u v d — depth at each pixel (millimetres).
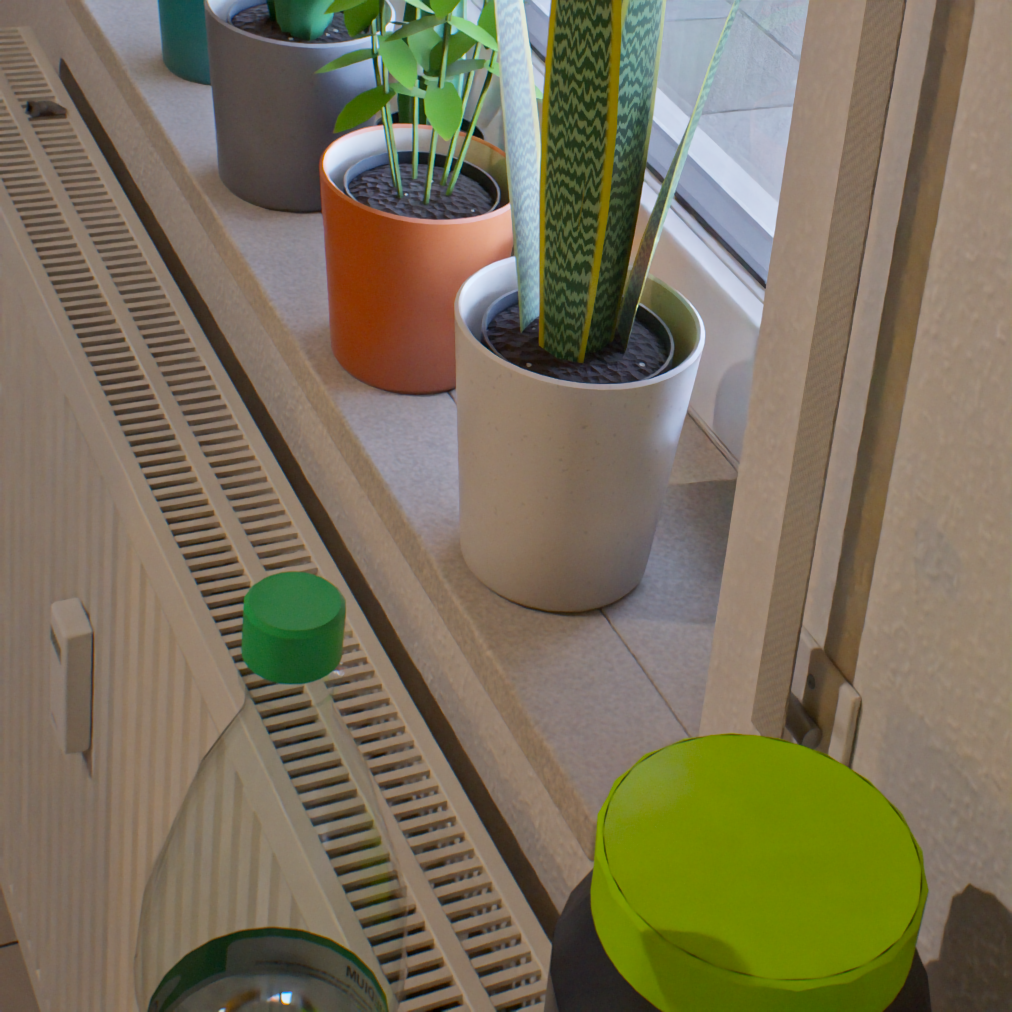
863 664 886
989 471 799
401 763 1214
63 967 1712
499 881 1143
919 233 826
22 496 1708
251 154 1388
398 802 1266
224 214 1391
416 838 1162
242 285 1351
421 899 1123
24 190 1710
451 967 1086
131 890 1492
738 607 974
